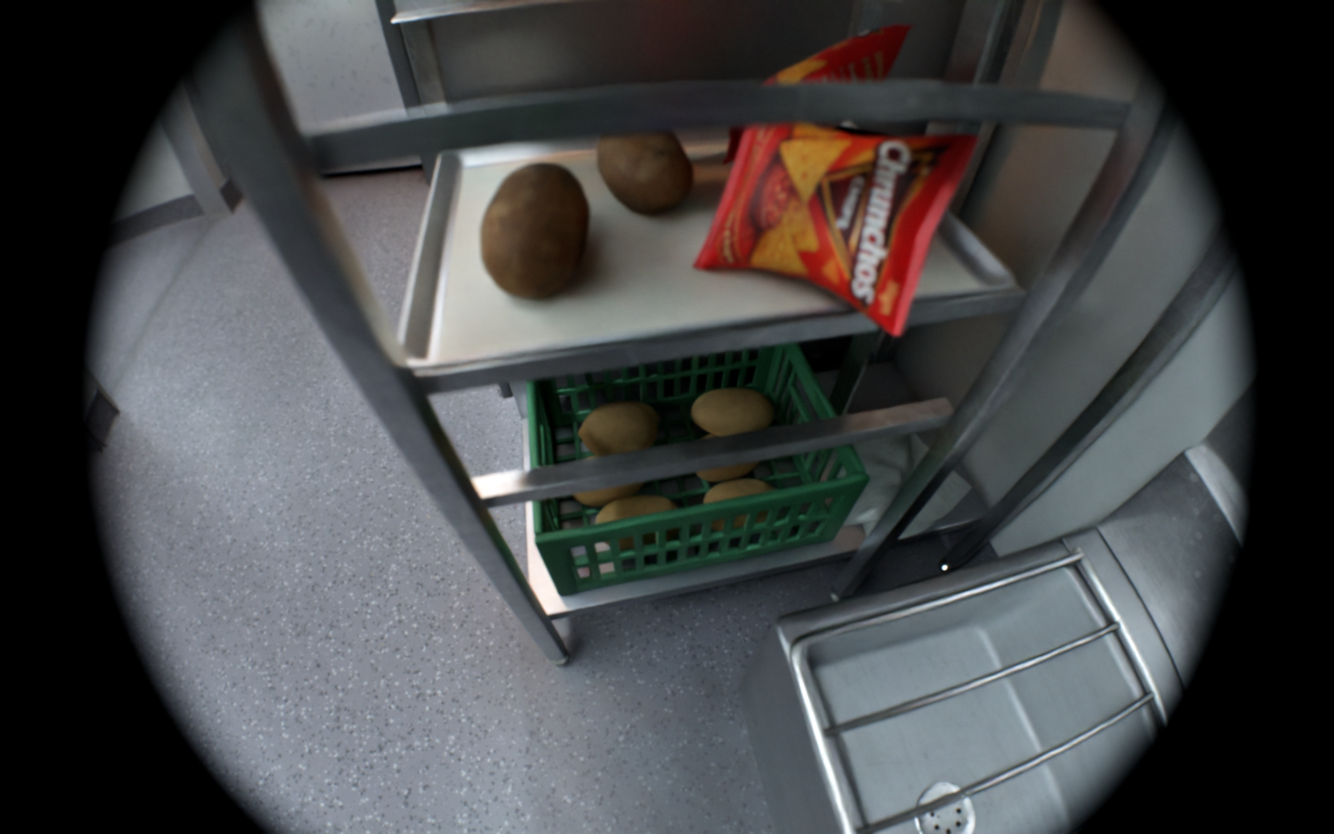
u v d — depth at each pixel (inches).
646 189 16.57
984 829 20.63
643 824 25.16
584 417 33.71
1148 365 18.22
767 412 29.47
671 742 27.84
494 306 14.70
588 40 21.31
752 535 29.15
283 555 34.23
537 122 8.42
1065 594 21.10
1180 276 17.52
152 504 36.15
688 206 18.38
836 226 12.69
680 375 32.62
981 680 17.87
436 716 28.27
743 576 27.80
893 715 17.25
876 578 34.13
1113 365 21.48
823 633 19.10
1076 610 20.51
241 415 42.30
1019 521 28.79
